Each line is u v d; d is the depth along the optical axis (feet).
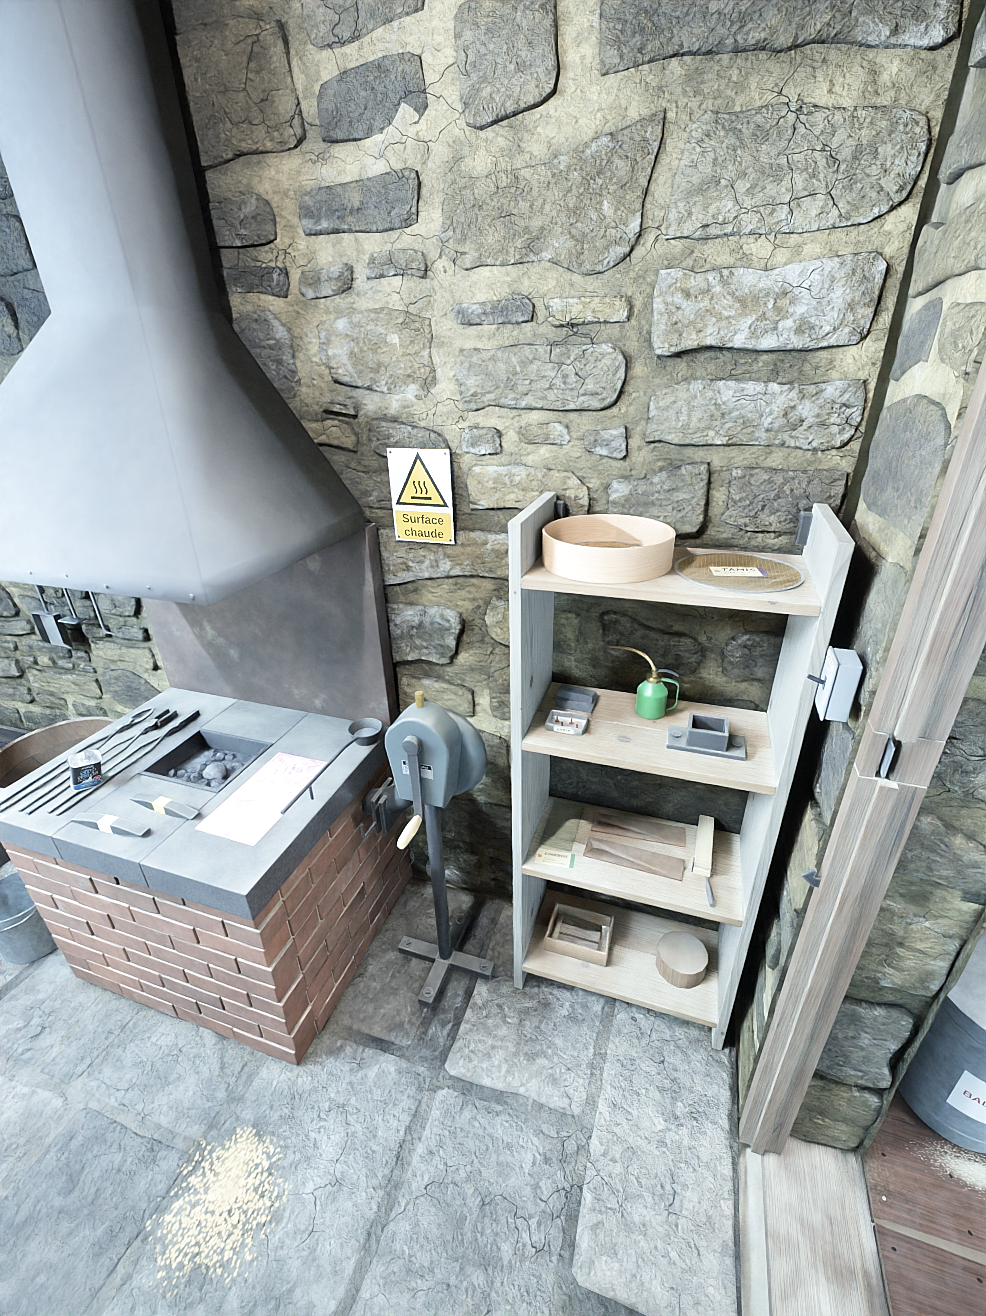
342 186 4.374
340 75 4.077
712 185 3.684
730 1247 4.413
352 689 6.285
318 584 5.811
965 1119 4.775
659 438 4.434
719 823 5.789
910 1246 4.395
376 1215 4.634
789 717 4.092
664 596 3.858
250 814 5.179
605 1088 5.392
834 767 3.803
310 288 4.789
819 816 4.187
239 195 4.684
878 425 3.824
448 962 6.438
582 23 3.581
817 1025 4.121
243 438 4.449
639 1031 5.839
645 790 5.894
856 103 3.361
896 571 3.165
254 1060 5.687
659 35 3.474
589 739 4.788
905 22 3.146
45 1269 4.392
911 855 3.486
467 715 6.210
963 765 3.170
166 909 5.059
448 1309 4.162
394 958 6.616
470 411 4.831
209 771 5.841
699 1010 5.610
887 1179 4.751
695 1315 4.105
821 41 3.295
